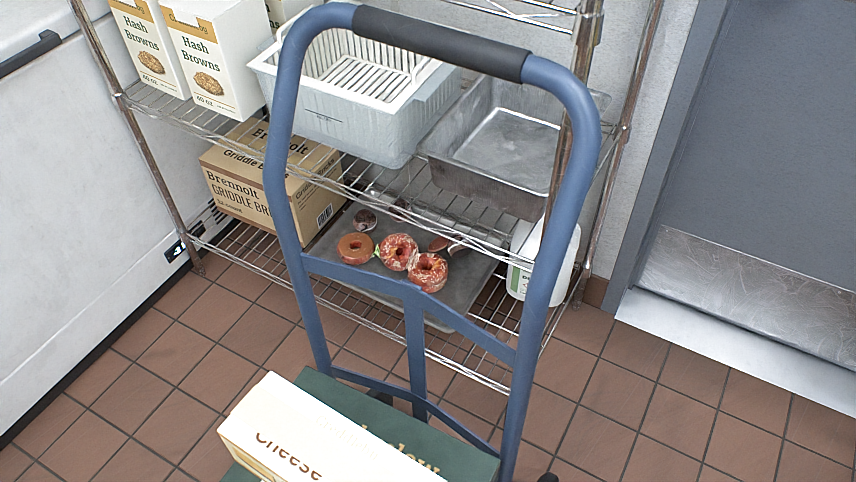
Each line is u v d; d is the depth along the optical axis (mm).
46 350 1539
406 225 1762
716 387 1636
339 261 1679
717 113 1357
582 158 546
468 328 741
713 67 1278
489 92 1313
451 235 1734
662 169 1377
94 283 1593
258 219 1730
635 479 1482
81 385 1672
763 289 1614
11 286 1392
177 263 1837
